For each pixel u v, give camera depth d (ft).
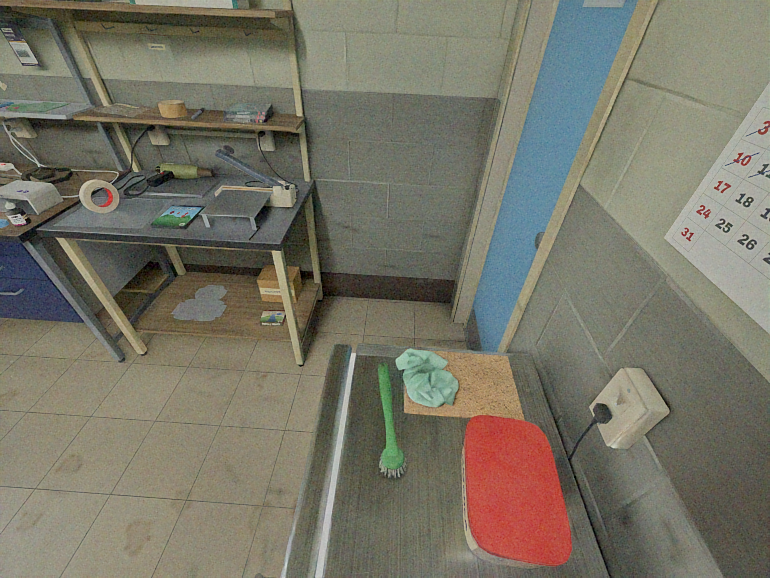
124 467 4.509
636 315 1.781
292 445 4.802
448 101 4.705
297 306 6.234
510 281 4.356
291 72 4.485
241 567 3.758
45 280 4.579
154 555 3.814
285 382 5.588
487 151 4.962
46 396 5.258
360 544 1.724
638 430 1.610
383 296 7.175
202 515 4.121
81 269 4.642
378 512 1.835
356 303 7.111
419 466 2.024
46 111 4.573
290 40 4.257
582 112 2.880
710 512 1.317
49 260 4.433
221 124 4.438
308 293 6.521
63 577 3.648
